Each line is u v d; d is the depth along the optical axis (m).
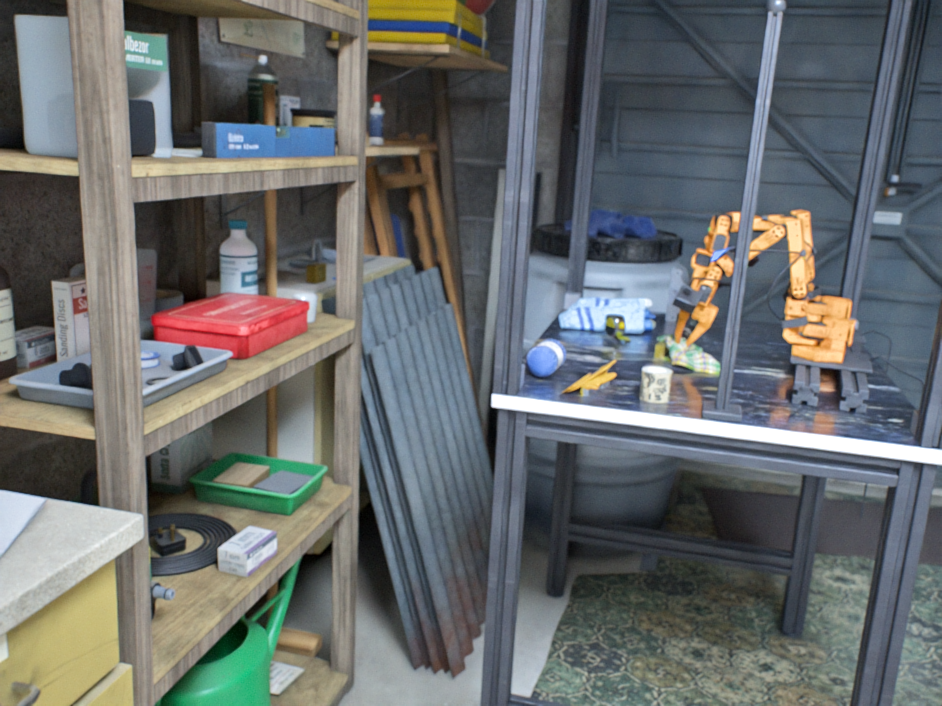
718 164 3.264
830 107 3.126
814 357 1.584
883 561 1.356
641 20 3.218
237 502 1.695
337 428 1.809
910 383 3.270
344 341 1.702
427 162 3.070
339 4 1.511
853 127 3.122
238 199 2.074
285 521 1.656
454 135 3.458
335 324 1.694
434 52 2.374
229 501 1.699
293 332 1.562
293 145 1.478
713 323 2.102
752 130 1.276
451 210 3.280
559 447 2.300
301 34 2.284
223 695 1.499
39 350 1.316
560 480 2.321
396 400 1.938
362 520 2.810
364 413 1.952
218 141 1.267
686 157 3.287
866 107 3.097
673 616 2.333
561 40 3.272
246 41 2.025
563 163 3.336
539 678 2.038
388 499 1.993
